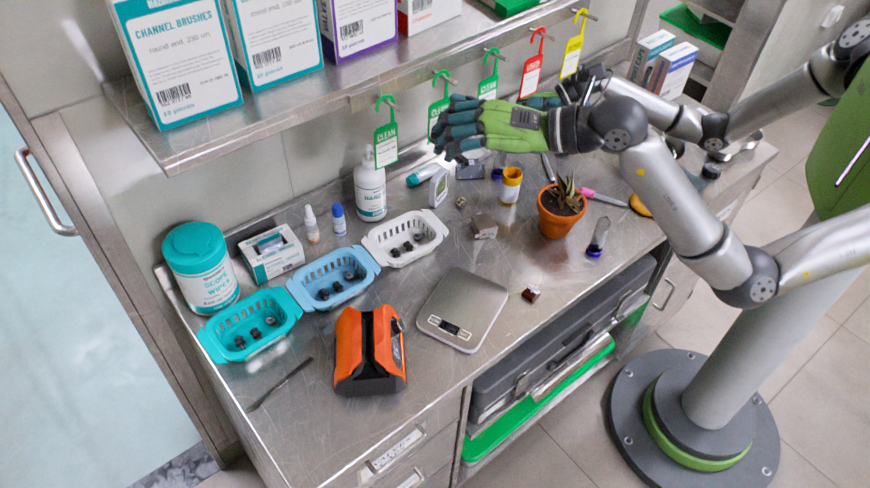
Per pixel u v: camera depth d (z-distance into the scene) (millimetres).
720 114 1468
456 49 1033
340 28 945
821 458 1960
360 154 1397
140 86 817
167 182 1113
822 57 1259
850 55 1205
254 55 885
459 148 808
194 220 1207
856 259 893
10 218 2498
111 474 1841
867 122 1073
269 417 1082
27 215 2513
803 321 1423
